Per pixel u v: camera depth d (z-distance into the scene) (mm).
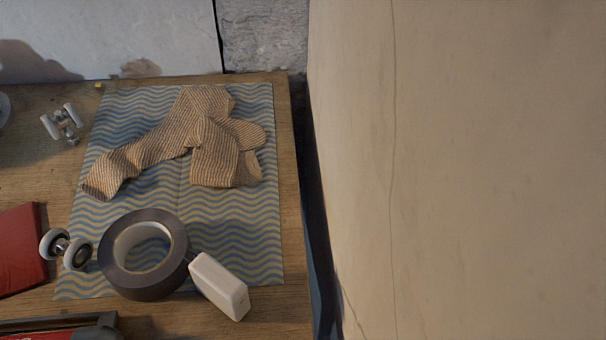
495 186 174
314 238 972
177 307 615
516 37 153
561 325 137
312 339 592
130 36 818
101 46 829
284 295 628
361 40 396
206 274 559
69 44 820
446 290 231
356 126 441
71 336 533
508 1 157
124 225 633
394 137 310
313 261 1032
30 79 874
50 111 832
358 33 407
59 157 767
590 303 124
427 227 254
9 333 589
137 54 851
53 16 772
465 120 197
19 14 763
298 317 610
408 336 303
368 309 434
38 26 785
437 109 229
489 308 184
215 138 772
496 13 165
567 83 128
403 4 273
